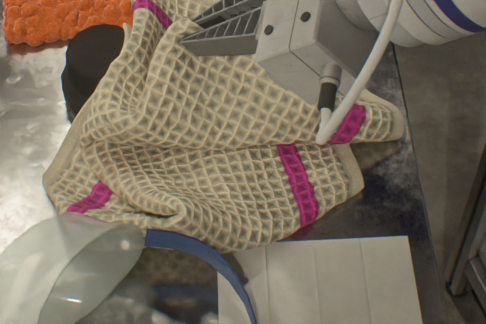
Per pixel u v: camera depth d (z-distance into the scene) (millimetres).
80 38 674
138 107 615
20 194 644
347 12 515
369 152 653
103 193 636
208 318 575
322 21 502
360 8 510
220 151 642
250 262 600
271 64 519
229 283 590
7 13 734
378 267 592
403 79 1809
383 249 601
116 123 617
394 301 575
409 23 479
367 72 457
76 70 657
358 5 509
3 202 640
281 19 524
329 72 502
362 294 580
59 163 652
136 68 651
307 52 502
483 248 1380
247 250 606
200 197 602
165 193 581
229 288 588
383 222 615
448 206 1611
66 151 655
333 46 503
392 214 618
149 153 650
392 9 449
